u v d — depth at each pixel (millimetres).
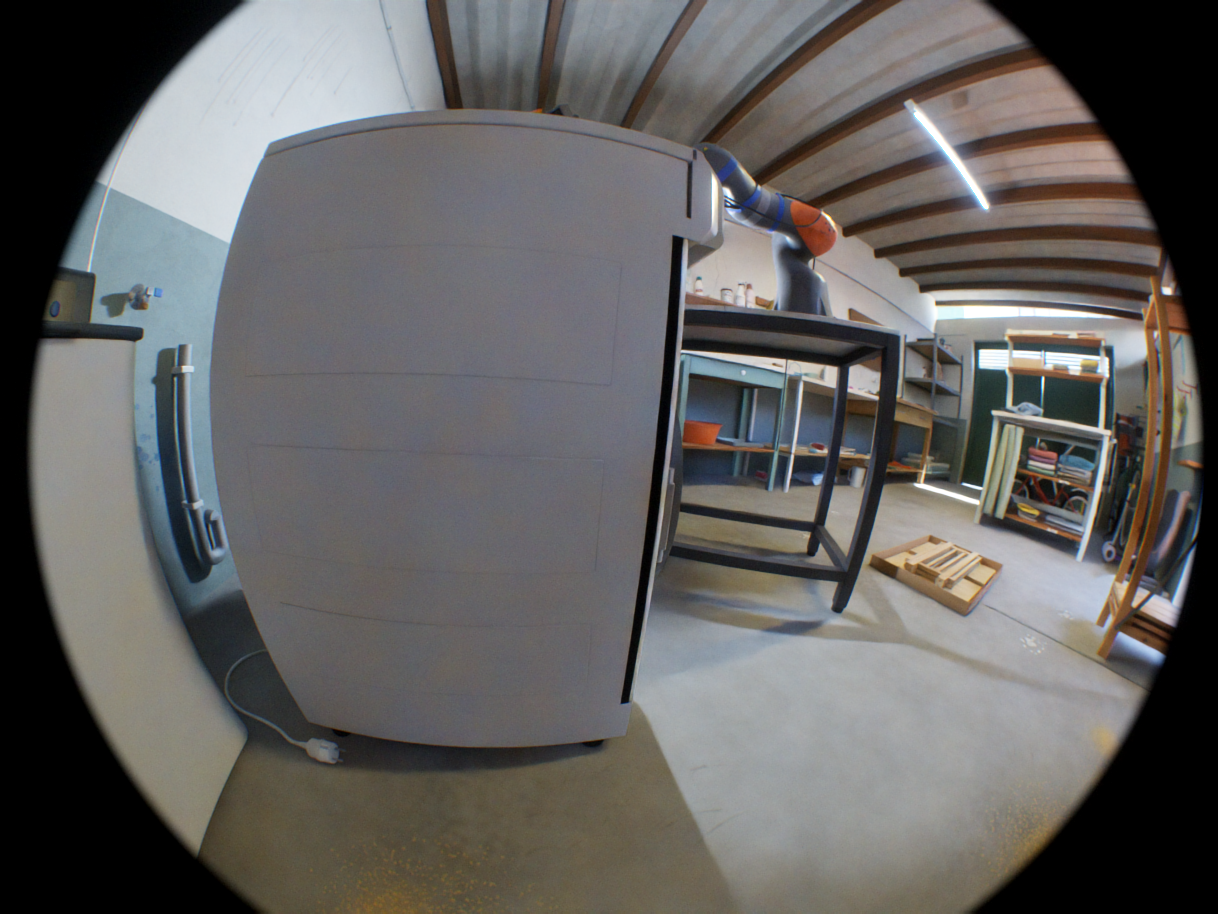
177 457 336
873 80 727
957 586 757
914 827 131
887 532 1411
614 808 286
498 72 1187
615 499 319
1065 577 556
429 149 205
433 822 209
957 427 3170
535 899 132
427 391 256
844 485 2589
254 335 190
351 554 256
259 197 151
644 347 300
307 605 248
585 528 316
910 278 3087
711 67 1081
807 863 153
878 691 450
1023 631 424
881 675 493
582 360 286
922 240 2140
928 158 1060
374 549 263
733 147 1893
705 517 1584
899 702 401
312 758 217
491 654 314
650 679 563
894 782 231
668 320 301
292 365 211
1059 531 836
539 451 292
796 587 926
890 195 1750
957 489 2751
